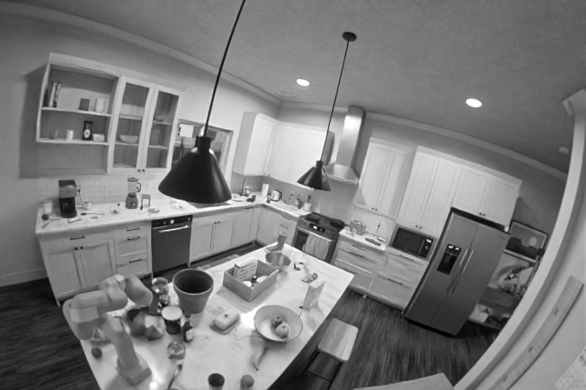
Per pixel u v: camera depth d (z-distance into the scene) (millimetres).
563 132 972
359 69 1925
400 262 2822
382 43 1319
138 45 1738
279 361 914
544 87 738
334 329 1552
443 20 798
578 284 451
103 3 918
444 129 2779
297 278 1773
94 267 1619
